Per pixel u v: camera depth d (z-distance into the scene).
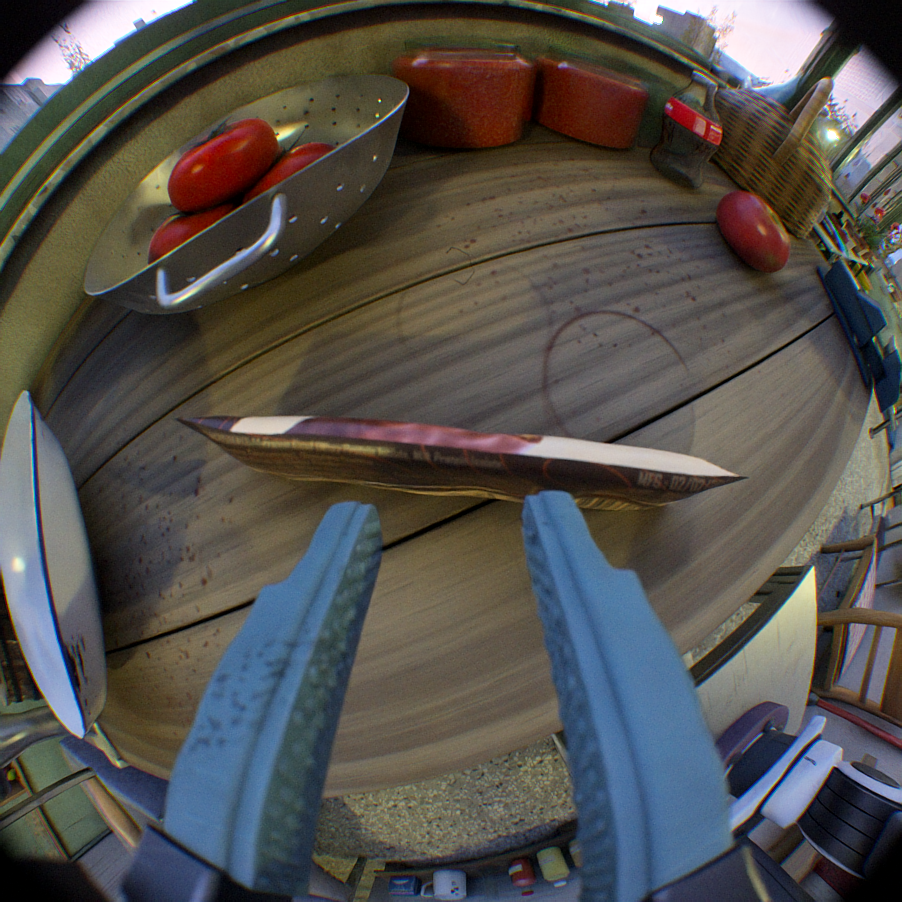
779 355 0.178
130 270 0.147
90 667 0.085
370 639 0.151
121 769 0.234
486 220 0.193
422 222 0.193
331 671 0.055
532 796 0.789
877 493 0.921
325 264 0.188
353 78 0.127
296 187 0.100
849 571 0.861
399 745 0.141
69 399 0.179
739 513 0.159
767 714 0.231
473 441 0.106
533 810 0.774
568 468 0.104
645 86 0.187
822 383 0.175
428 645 0.151
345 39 0.096
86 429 0.173
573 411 0.170
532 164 0.207
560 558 0.067
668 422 0.168
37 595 0.116
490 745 0.140
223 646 0.149
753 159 0.150
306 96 0.143
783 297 0.190
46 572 0.068
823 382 0.175
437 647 0.151
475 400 0.171
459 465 0.107
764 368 0.175
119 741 0.121
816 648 0.774
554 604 0.062
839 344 0.186
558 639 0.055
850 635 0.405
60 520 0.095
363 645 0.151
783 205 0.176
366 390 0.172
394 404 0.171
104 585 0.153
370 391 0.172
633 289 0.184
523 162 0.207
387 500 0.163
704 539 0.157
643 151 0.221
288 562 0.158
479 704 0.145
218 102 0.112
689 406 0.170
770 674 0.283
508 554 0.158
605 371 0.173
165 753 0.129
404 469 0.112
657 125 0.246
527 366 0.174
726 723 0.275
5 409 0.138
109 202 0.125
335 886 0.373
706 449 0.166
